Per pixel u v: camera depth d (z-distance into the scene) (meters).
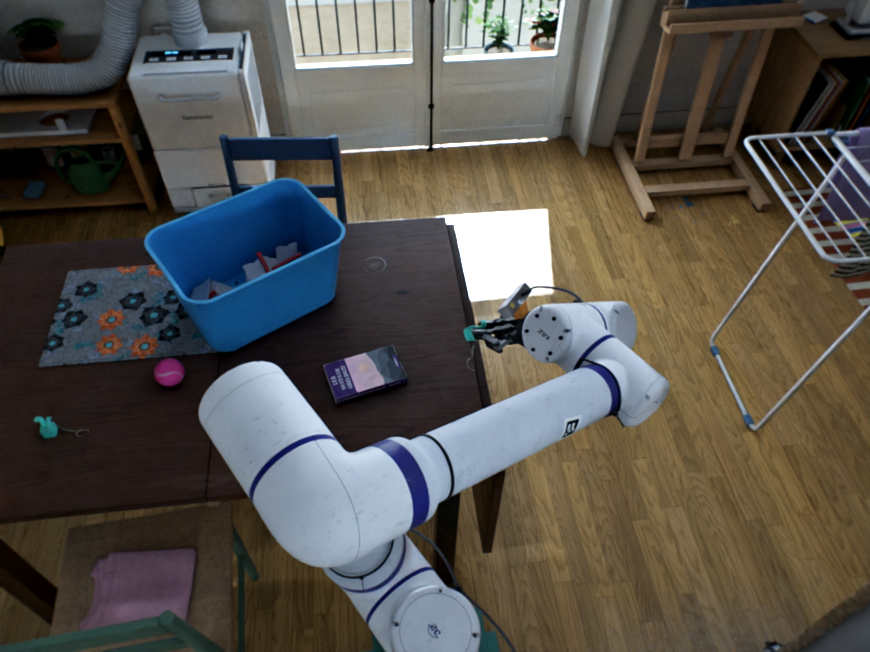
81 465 1.520
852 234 3.111
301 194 1.802
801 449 2.411
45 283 1.872
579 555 2.160
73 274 1.888
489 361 2.646
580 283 2.917
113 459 1.530
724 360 2.659
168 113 2.742
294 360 1.710
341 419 1.601
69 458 1.531
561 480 2.325
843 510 2.266
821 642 1.702
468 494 2.289
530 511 2.252
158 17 2.921
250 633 2.004
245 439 0.796
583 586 2.098
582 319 1.165
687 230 3.135
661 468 2.358
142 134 3.326
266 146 2.160
